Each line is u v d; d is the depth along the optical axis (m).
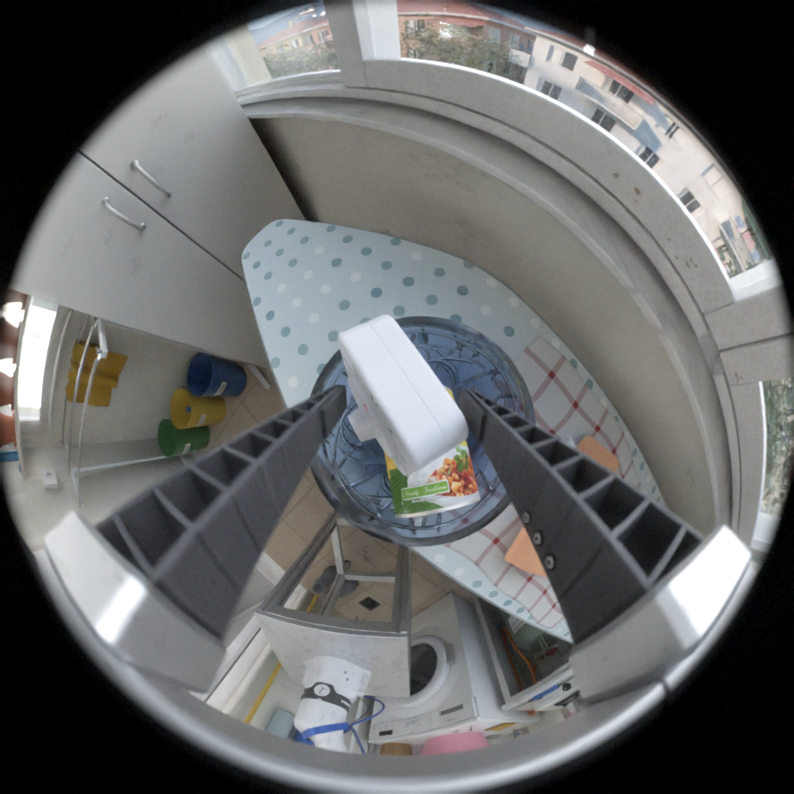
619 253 0.138
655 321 0.136
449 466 0.169
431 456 0.085
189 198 0.278
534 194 0.148
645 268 0.135
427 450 0.083
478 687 0.416
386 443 0.101
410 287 0.285
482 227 0.292
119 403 0.659
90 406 0.478
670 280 0.111
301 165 0.406
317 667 0.311
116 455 0.670
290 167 0.438
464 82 0.084
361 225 0.547
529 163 0.148
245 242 0.523
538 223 0.213
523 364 0.270
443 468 0.167
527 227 0.232
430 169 0.245
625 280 0.140
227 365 1.053
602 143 0.067
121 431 0.732
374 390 0.088
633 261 0.137
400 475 0.177
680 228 0.065
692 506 0.211
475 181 0.221
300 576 0.584
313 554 0.709
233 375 1.086
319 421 0.077
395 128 0.162
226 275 0.556
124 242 0.207
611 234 0.139
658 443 0.270
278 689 0.404
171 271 0.381
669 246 0.089
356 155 0.292
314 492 1.161
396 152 0.244
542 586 0.251
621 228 0.139
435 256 0.285
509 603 0.254
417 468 0.085
